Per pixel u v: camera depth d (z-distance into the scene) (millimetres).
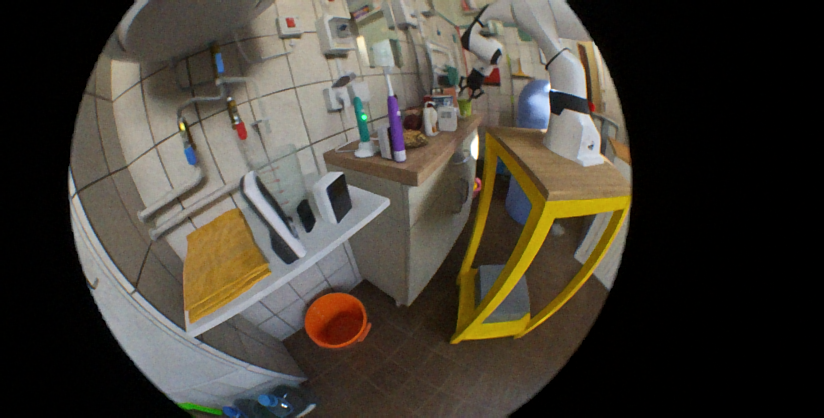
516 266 222
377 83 752
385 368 516
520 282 466
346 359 593
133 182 241
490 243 960
